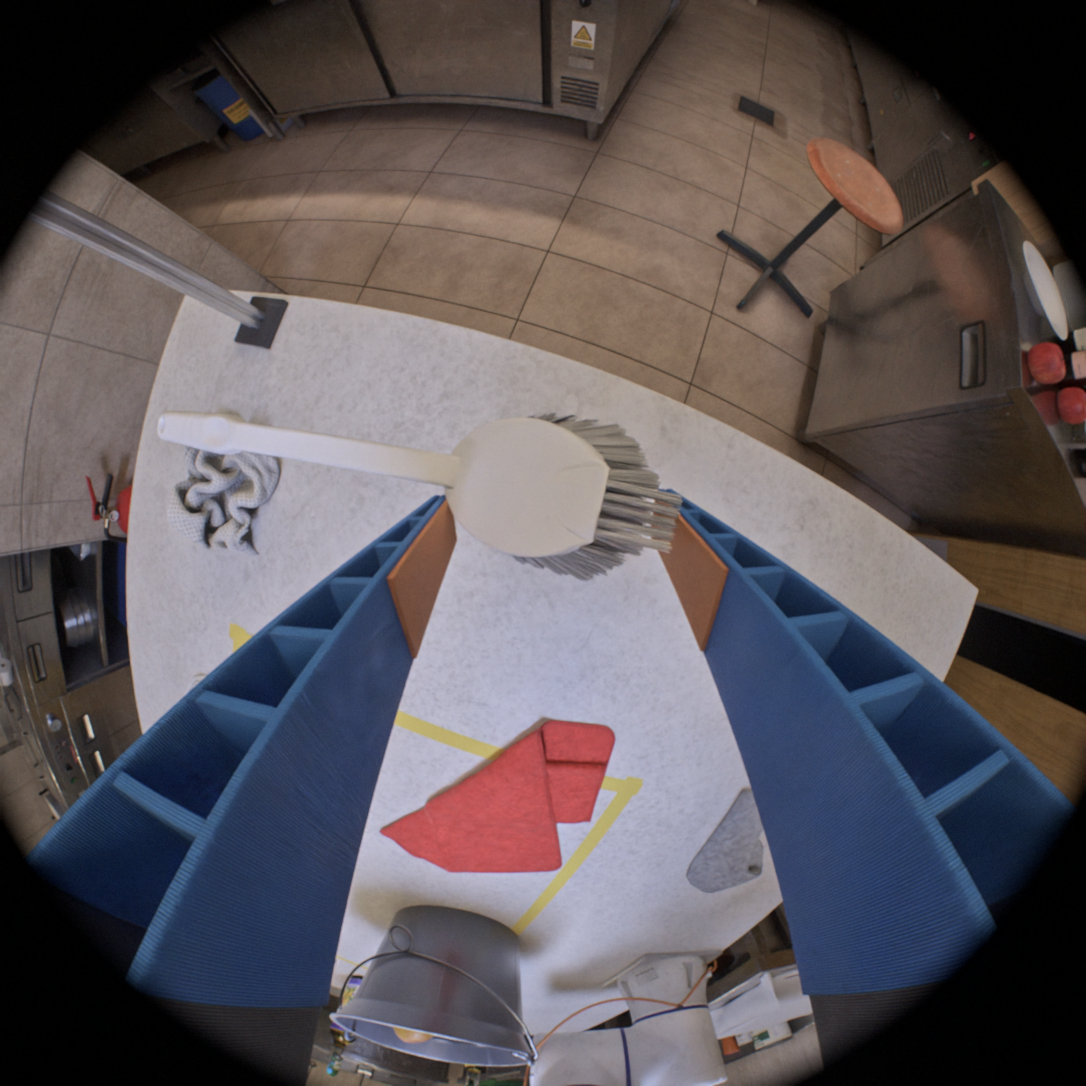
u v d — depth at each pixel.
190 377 0.322
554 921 0.407
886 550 0.321
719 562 0.060
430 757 0.366
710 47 0.804
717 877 0.361
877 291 0.652
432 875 0.397
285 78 0.582
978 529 0.739
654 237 1.043
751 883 0.391
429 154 1.007
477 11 0.404
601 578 0.335
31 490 0.357
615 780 0.363
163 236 0.450
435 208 1.049
